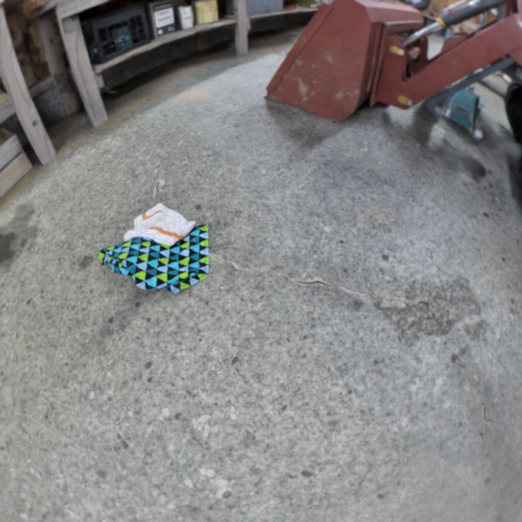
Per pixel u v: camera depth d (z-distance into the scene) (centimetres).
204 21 144.5
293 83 115.6
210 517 43.6
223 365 63.8
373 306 70.1
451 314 66.9
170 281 73.4
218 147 108.7
